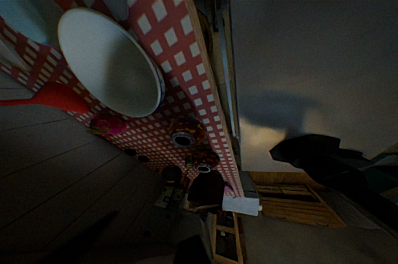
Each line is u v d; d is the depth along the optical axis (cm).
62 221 25.6
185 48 13.5
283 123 30.6
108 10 12.2
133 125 28.5
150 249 39.6
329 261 119.2
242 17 17.1
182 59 14.5
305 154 30.6
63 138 28.7
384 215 18.5
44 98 20.6
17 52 18.6
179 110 21.4
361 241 124.3
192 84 16.9
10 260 17.9
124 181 41.2
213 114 20.5
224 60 54.1
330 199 151.5
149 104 19.8
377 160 90.7
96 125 19.4
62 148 28.2
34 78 22.5
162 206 44.2
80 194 29.4
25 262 18.3
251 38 18.7
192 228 55.1
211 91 17.1
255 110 29.2
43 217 23.4
